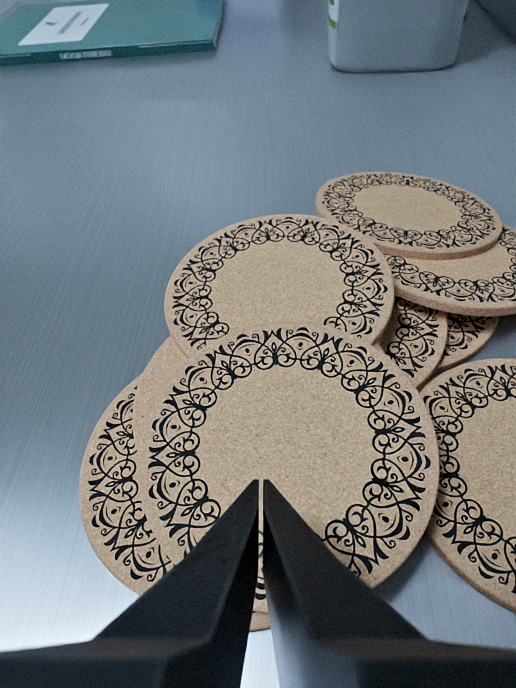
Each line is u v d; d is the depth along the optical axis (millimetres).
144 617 68
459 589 148
